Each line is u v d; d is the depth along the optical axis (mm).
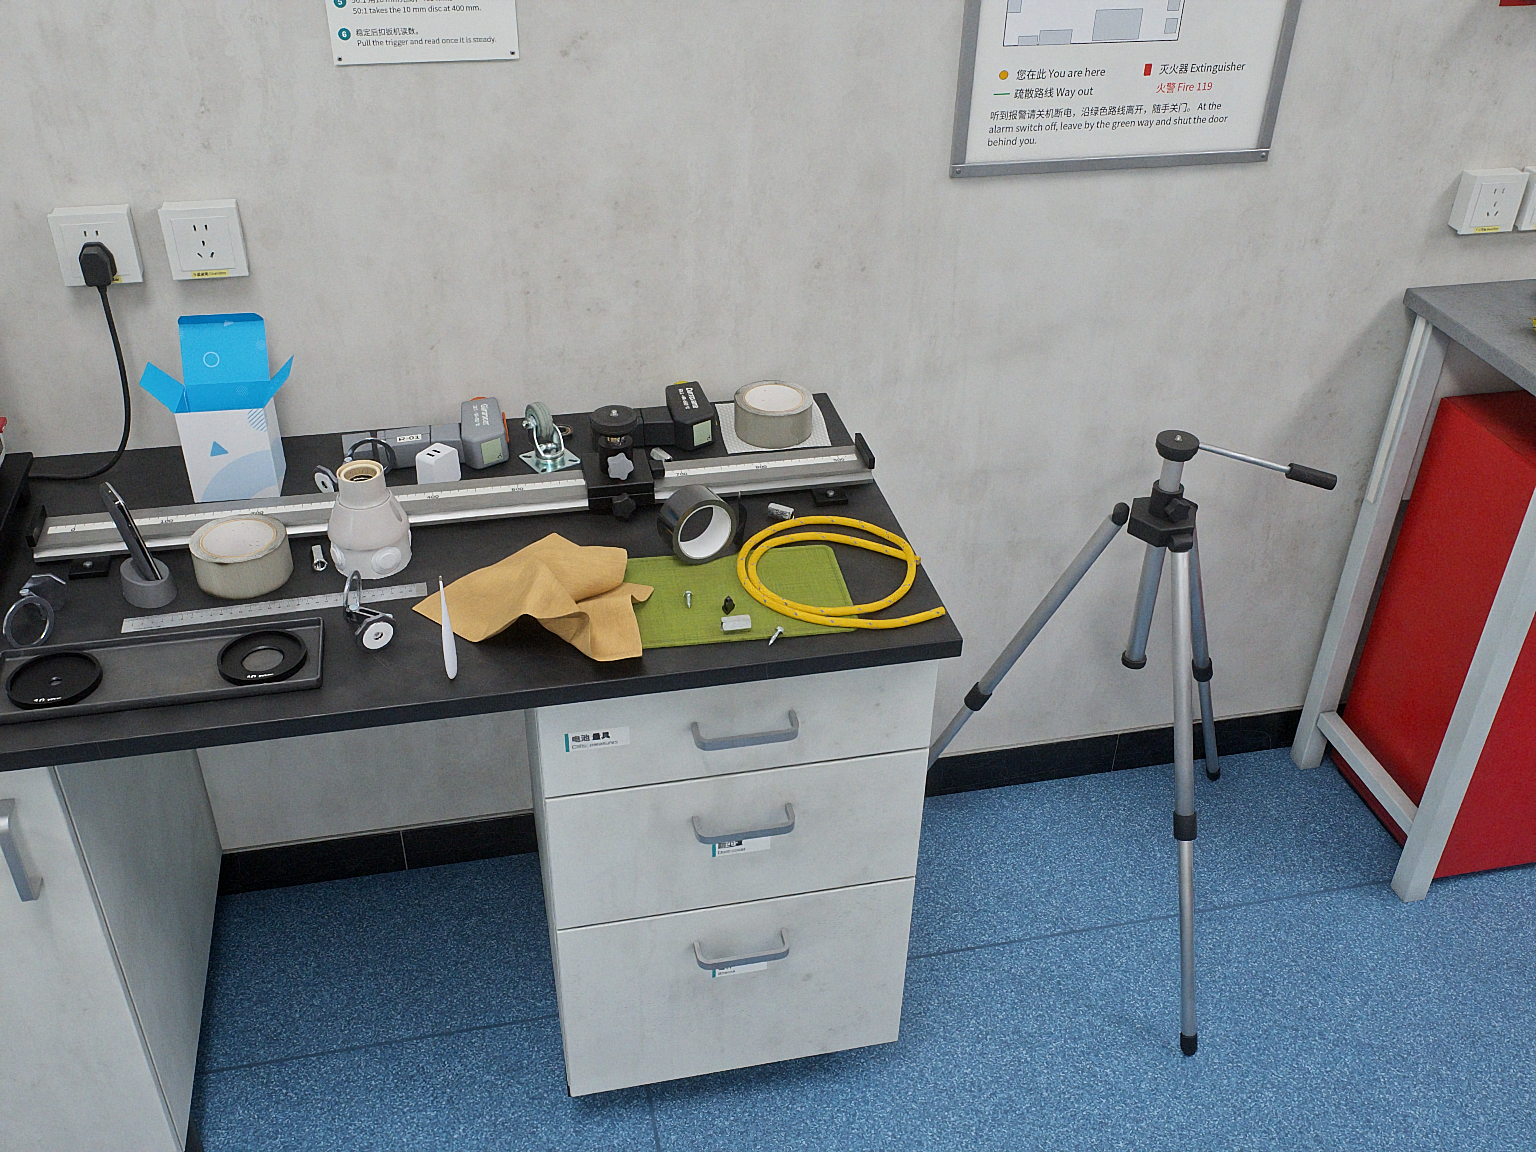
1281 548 2405
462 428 1842
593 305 1903
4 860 1494
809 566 1672
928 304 2011
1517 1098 2044
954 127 1870
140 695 1452
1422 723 2342
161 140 1675
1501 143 2071
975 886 2358
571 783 1605
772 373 2017
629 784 1625
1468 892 2372
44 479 1801
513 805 2346
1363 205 2077
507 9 1675
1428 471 2262
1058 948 2253
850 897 1808
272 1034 2086
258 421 1720
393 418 1929
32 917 1543
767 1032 1917
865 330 2012
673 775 1632
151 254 1743
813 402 2019
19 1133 1715
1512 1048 2116
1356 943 2276
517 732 2265
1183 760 2000
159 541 1659
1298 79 1947
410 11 1654
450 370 1909
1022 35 1824
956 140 1875
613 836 1663
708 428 1891
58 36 1593
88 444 1856
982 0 1789
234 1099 1995
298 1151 1931
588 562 1586
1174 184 1993
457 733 2240
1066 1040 2109
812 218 1904
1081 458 2214
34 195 1678
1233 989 2194
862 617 1597
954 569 2278
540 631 1562
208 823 2179
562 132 1771
